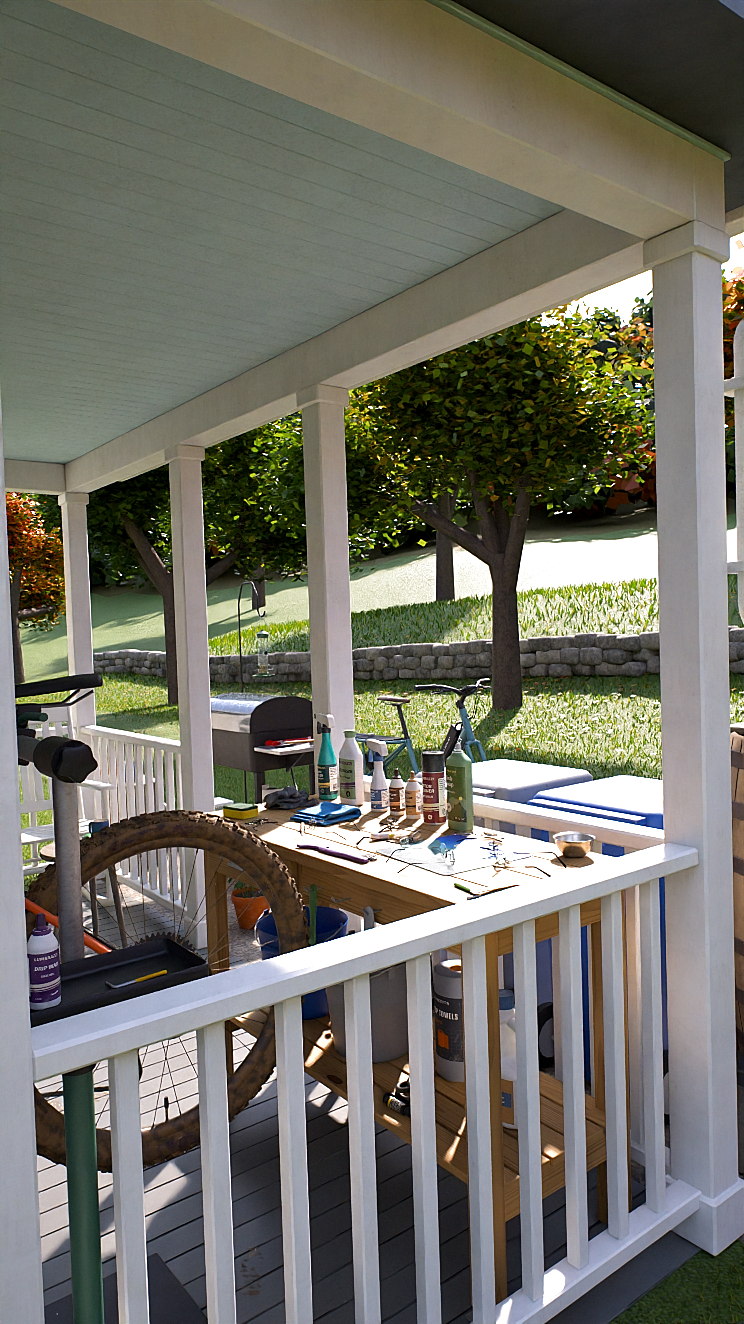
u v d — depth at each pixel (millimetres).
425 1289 1497
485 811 2481
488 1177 1580
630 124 1730
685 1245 1981
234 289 2570
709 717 1925
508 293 2293
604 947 1809
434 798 2465
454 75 1448
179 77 1587
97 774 5023
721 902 1960
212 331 2918
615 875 1758
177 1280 1909
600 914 1987
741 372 1933
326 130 1770
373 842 2289
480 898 1624
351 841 2307
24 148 1800
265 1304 1847
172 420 3900
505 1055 2022
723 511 1951
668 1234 2018
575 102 1631
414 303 2586
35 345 3000
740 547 1954
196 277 2475
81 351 3078
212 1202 1248
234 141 1799
